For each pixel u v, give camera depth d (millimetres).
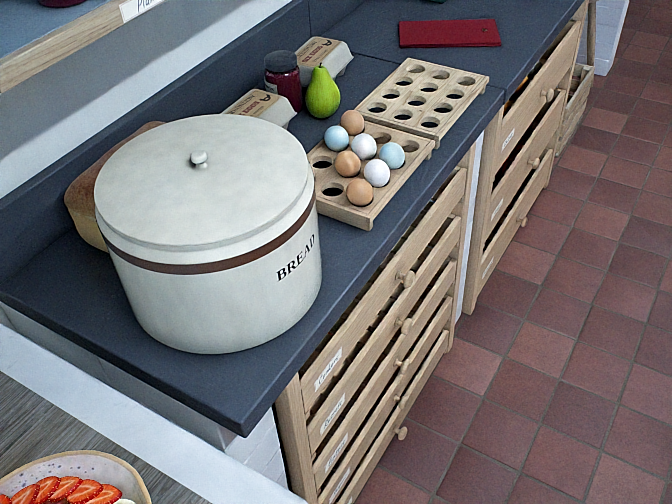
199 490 701
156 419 768
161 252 771
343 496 1462
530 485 1570
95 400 790
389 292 1232
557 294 2001
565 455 1621
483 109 1303
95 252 1053
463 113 1296
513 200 2259
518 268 2088
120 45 1092
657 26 3228
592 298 1983
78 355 997
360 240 1045
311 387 1052
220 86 1312
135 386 946
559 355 1838
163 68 1195
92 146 1081
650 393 1737
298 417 1042
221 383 859
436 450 1647
